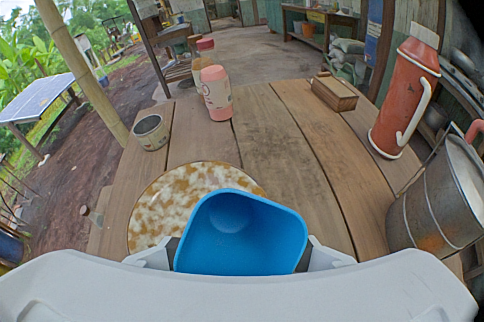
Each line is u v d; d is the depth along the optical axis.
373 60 1.025
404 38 0.473
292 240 0.093
